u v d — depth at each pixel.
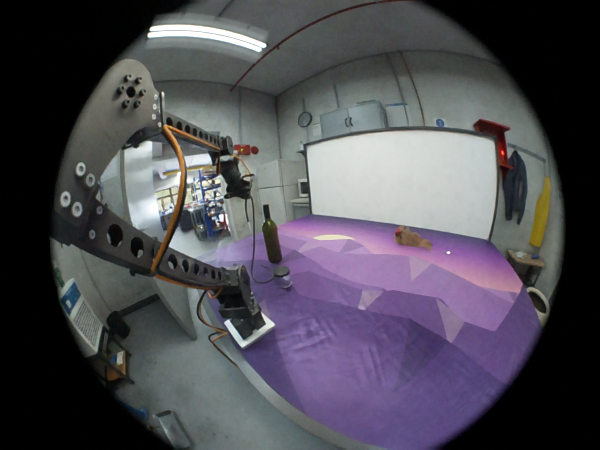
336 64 1.186
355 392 0.156
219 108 1.413
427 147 0.727
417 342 0.226
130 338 0.414
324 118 1.497
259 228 2.440
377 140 0.968
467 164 0.546
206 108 1.265
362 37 0.549
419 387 0.112
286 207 2.020
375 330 0.305
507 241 0.580
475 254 0.459
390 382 0.155
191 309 1.122
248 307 0.293
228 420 0.221
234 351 0.265
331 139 1.227
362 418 0.092
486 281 0.273
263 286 0.541
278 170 1.803
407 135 0.794
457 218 0.722
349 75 1.220
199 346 0.731
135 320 0.661
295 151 2.284
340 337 0.307
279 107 2.142
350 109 1.261
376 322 0.330
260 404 0.393
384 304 0.386
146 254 0.076
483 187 0.495
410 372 0.159
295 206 1.923
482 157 0.426
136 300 0.842
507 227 0.568
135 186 0.522
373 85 1.129
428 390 0.093
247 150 1.935
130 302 0.754
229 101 1.481
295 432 0.220
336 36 0.604
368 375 0.189
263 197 2.175
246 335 0.297
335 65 1.212
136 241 0.079
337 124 1.434
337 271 0.601
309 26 0.420
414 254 0.626
